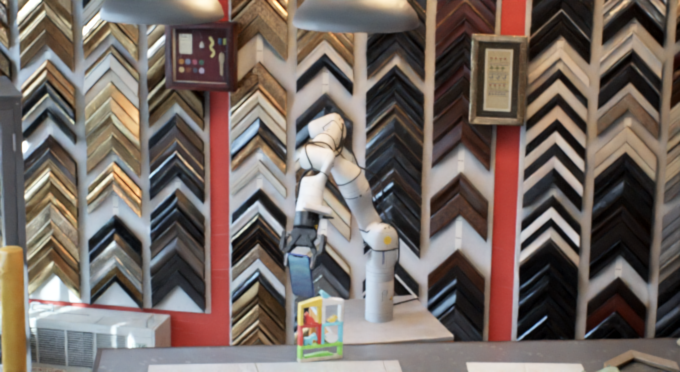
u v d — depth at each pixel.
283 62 5.410
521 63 5.153
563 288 5.352
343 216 5.469
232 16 5.391
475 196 5.335
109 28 5.508
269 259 5.576
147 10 3.401
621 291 5.307
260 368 4.219
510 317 5.456
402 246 5.472
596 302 5.336
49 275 5.800
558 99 5.188
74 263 5.753
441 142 5.333
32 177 5.719
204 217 5.609
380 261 4.671
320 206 4.143
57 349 5.678
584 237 5.313
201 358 4.298
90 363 5.661
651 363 4.284
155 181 5.610
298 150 5.463
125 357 4.297
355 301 4.941
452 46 5.232
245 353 4.347
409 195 5.403
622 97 5.151
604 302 5.331
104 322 5.644
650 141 5.183
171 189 5.622
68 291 5.817
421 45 5.251
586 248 5.321
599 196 5.251
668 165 5.165
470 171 5.350
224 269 5.662
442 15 5.219
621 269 5.310
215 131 5.542
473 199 5.349
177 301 5.723
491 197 5.355
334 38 5.319
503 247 5.400
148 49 5.513
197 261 5.640
